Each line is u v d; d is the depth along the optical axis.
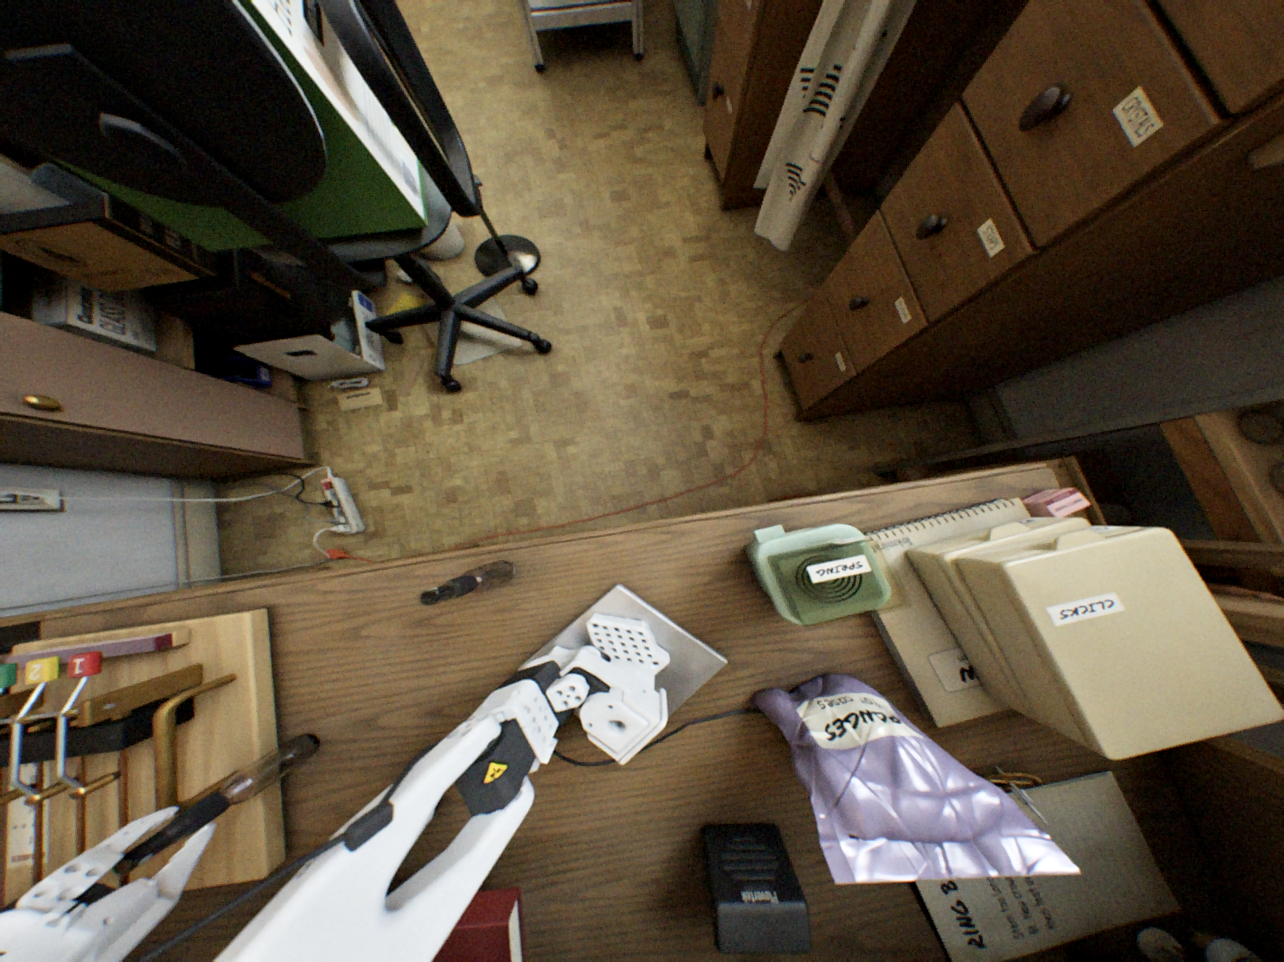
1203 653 0.192
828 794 0.176
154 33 0.296
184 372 0.744
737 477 0.985
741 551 0.289
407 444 1.011
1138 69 0.267
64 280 0.653
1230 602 0.239
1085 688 0.190
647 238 1.104
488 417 1.020
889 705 0.233
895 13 0.480
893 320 0.555
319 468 0.995
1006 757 0.264
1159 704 0.188
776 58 0.747
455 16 1.249
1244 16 0.223
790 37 0.716
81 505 0.760
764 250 1.092
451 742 0.141
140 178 0.403
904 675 0.272
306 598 0.287
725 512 0.295
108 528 0.789
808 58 0.536
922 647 0.263
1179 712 0.188
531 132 1.170
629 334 1.055
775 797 0.262
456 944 0.195
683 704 0.272
